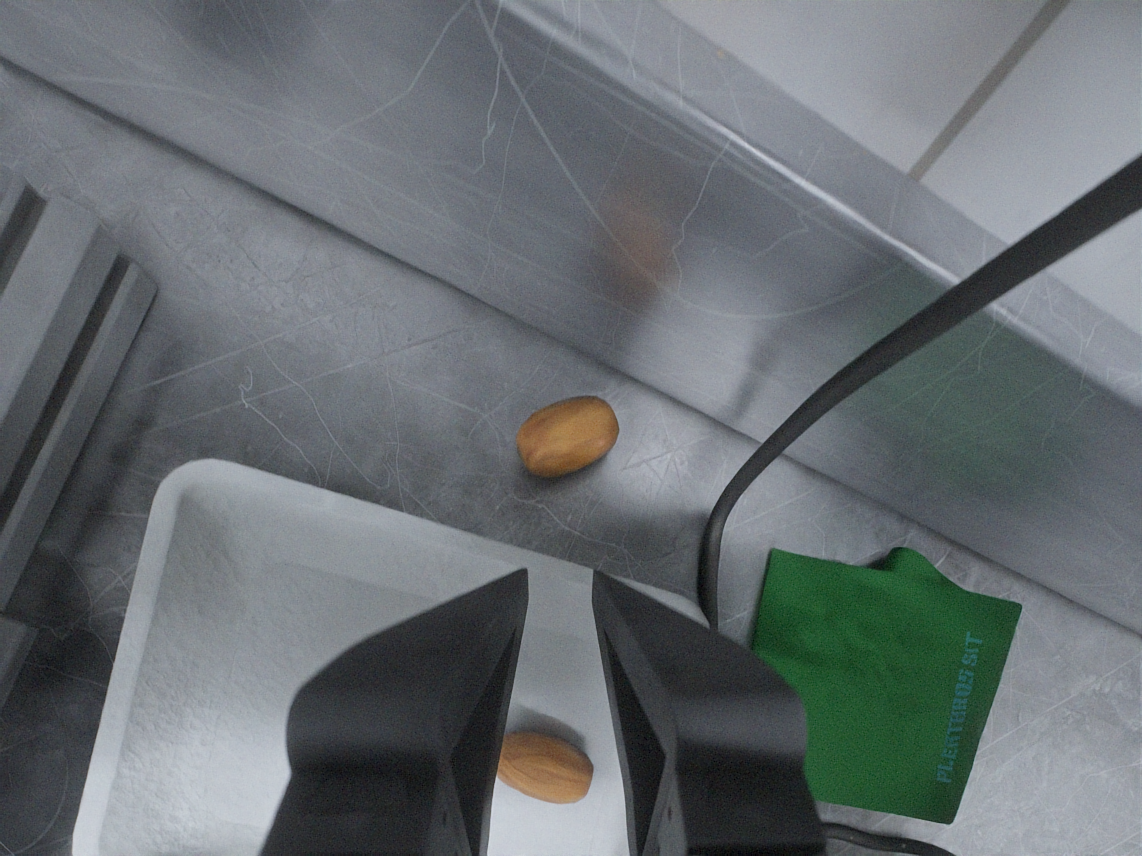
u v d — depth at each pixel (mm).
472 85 127
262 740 194
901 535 248
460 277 193
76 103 174
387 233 184
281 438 192
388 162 156
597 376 214
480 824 106
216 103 157
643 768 112
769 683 81
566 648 215
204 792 191
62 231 151
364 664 79
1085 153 119
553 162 139
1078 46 104
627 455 219
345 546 191
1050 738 273
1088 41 103
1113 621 278
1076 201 89
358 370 196
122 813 174
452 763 108
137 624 167
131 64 154
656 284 166
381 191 167
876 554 246
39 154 172
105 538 182
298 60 136
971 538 245
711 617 224
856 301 148
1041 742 272
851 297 148
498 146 140
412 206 169
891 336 130
